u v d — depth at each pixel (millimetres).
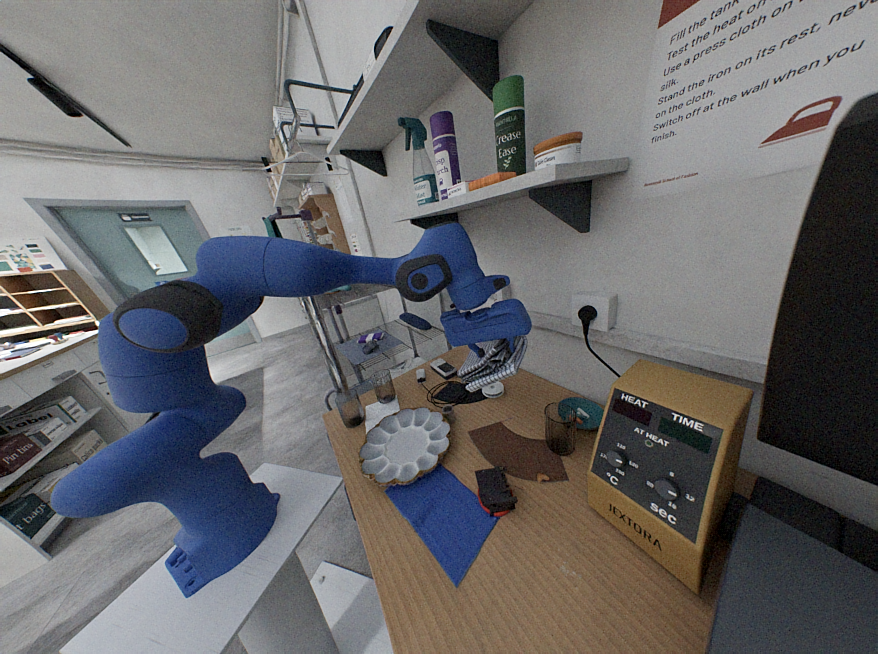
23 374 1725
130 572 1378
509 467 584
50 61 1934
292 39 1667
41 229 3049
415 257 483
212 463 600
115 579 1370
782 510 429
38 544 1533
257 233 3929
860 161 151
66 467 1821
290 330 4404
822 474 470
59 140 2919
